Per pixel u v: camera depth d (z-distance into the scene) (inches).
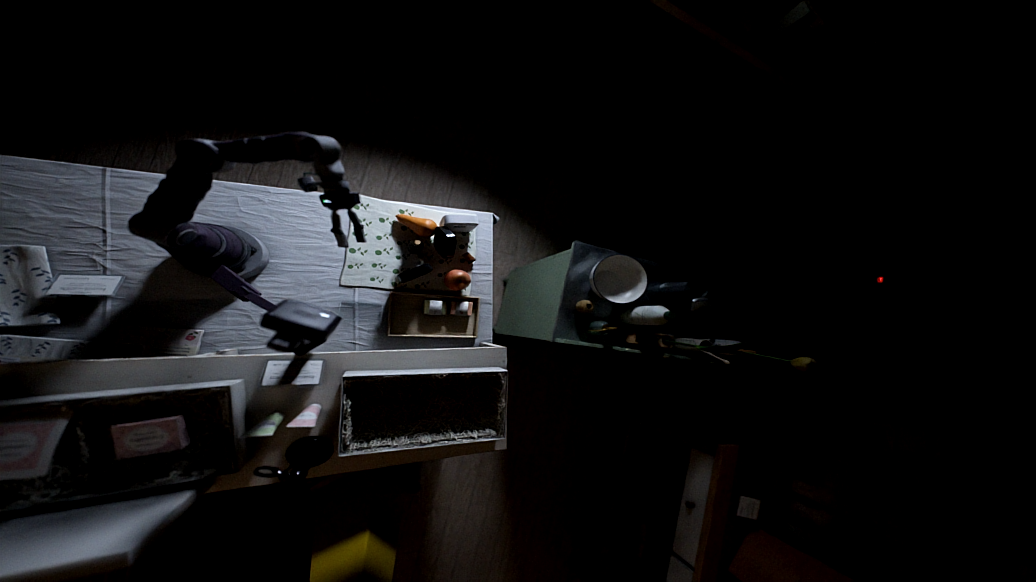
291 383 26.16
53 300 27.59
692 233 91.77
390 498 52.46
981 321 78.97
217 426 24.64
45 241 27.70
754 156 68.18
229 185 32.09
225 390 23.83
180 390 23.21
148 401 23.26
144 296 29.93
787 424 106.58
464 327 40.05
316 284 34.71
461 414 31.13
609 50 81.82
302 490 58.88
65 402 20.77
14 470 19.31
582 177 79.18
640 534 73.49
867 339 88.52
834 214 115.32
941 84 99.60
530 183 74.38
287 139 20.32
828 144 60.99
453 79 68.18
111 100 49.93
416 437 29.99
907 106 97.79
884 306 87.82
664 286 47.13
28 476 19.43
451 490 68.28
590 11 79.84
